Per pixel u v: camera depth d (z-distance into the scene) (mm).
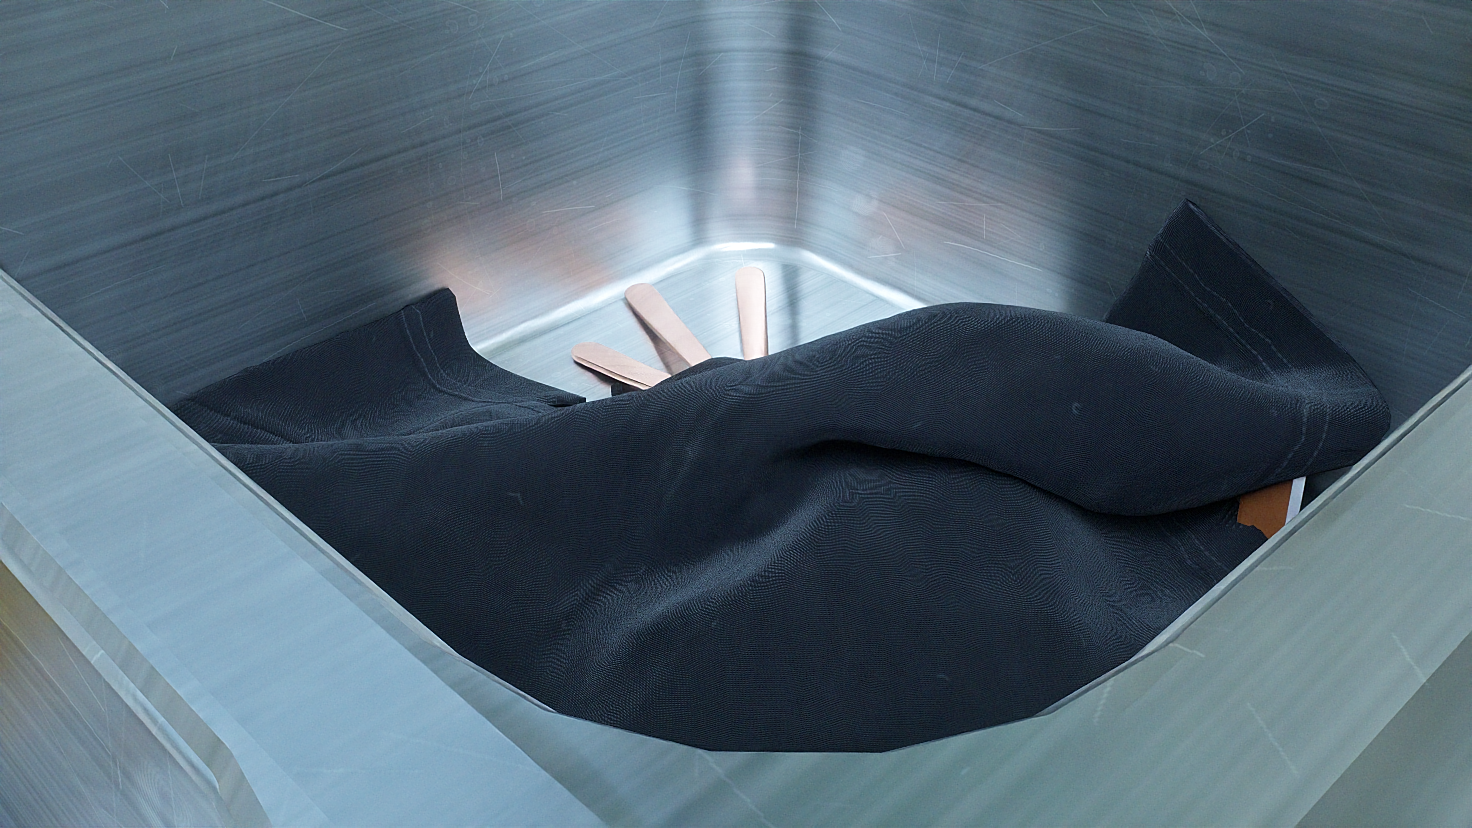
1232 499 452
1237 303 472
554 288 570
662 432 432
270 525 155
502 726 131
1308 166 444
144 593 146
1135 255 499
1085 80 490
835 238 601
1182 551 445
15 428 170
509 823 121
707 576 404
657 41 564
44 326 190
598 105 554
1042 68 501
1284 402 419
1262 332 469
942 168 547
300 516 412
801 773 126
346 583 147
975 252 550
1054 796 123
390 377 517
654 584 413
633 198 583
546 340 561
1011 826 121
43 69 410
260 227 473
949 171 546
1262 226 462
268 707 133
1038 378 413
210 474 163
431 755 128
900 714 365
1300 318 458
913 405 404
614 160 569
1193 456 416
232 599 145
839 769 126
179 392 473
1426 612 142
